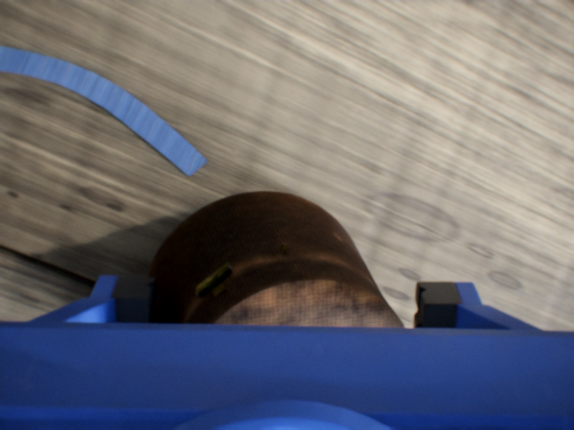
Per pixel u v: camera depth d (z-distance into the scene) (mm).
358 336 215
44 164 274
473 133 301
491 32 291
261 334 215
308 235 270
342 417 161
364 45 283
